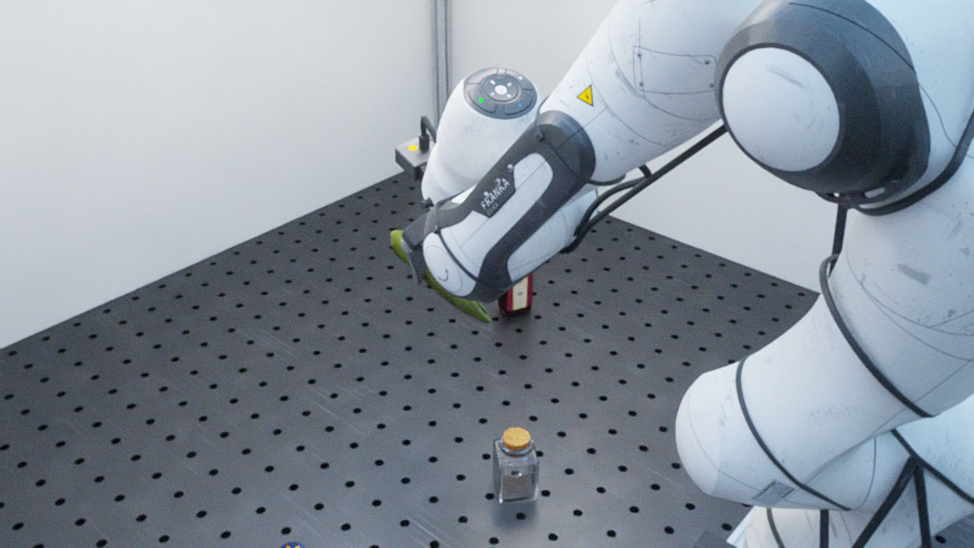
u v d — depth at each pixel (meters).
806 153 0.442
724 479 0.645
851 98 0.416
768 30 0.432
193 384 1.295
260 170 1.629
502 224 0.705
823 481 0.629
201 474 1.139
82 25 1.288
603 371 1.329
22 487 1.119
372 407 1.254
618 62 0.587
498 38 1.773
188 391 1.281
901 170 0.446
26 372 1.317
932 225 0.473
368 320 1.440
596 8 1.592
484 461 1.162
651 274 1.571
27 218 1.326
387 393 1.282
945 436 0.628
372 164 1.852
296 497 1.105
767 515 0.745
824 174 0.448
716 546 1.012
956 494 0.635
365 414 1.241
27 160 1.296
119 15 1.325
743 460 0.634
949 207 0.463
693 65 0.547
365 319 1.442
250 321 1.435
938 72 0.432
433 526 1.067
